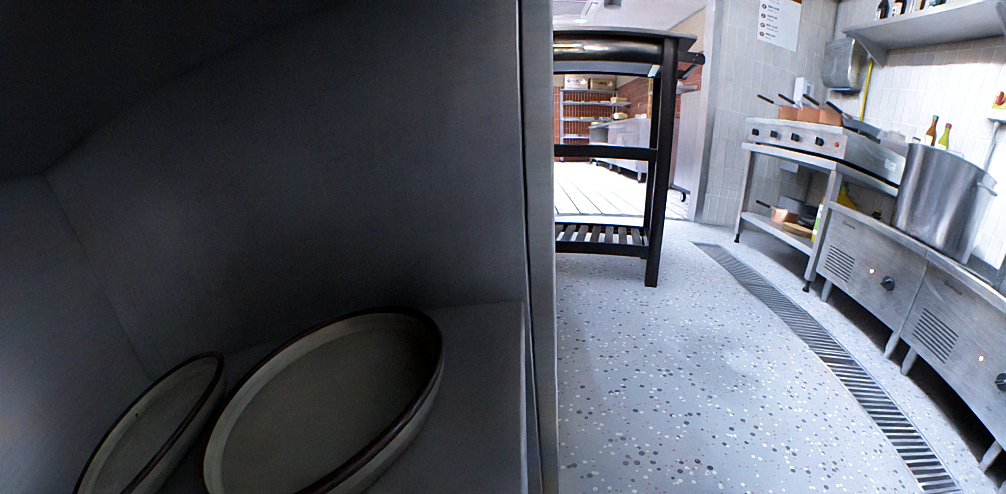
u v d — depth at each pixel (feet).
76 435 0.480
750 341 3.397
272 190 0.519
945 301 2.316
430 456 0.504
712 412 2.642
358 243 0.671
